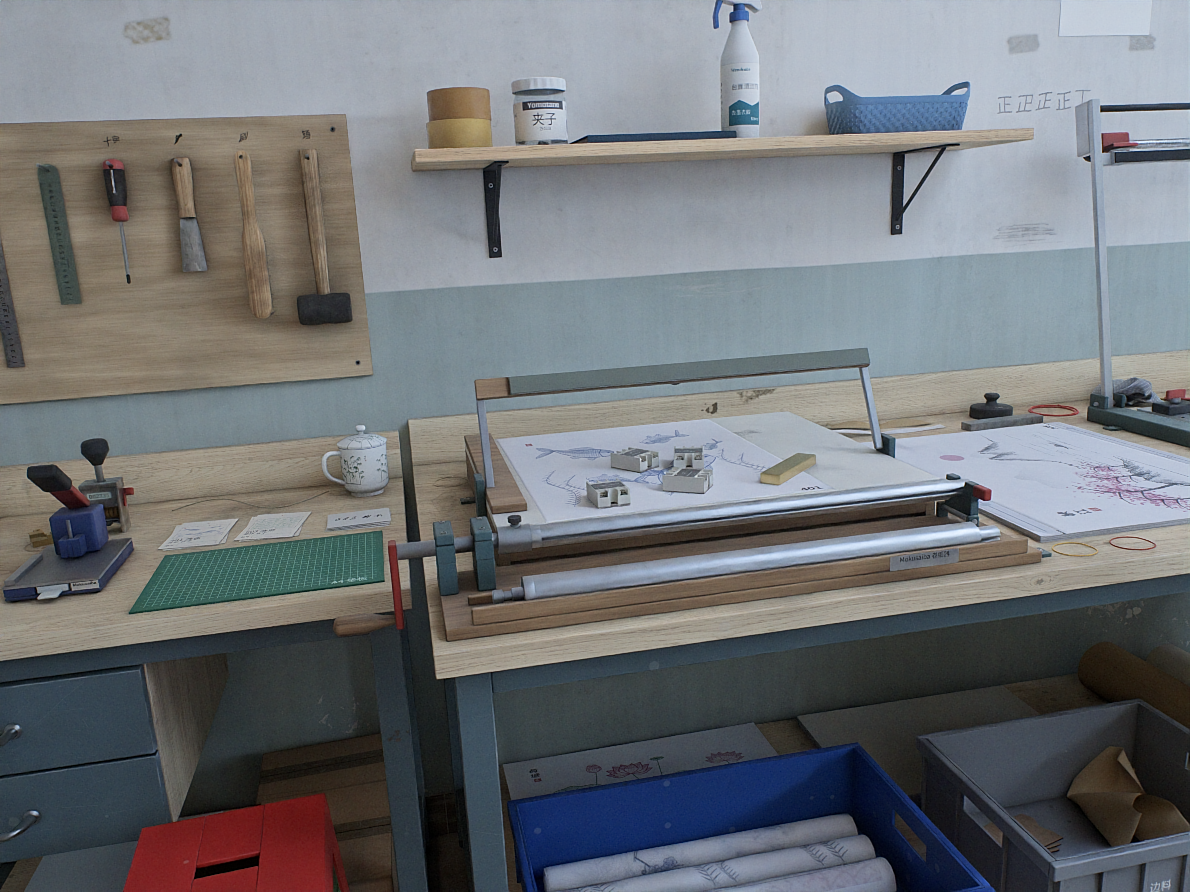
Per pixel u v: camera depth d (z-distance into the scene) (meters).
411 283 1.709
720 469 1.384
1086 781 1.699
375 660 1.248
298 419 1.722
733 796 1.623
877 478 1.298
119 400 1.651
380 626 1.105
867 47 1.784
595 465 1.444
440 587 1.086
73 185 1.547
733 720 2.063
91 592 1.254
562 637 1.001
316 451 1.721
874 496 1.197
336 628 1.092
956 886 1.362
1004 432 1.751
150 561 1.368
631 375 1.365
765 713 2.077
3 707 1.163
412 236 1.690
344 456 1.628
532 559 1.238
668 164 1.756
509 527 1.114
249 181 1.547
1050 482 1.427
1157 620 2.246
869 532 1.231
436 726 1.919
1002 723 1.667
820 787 1.657
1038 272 1.968
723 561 1.066
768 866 1.512
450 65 1.638
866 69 1.793
